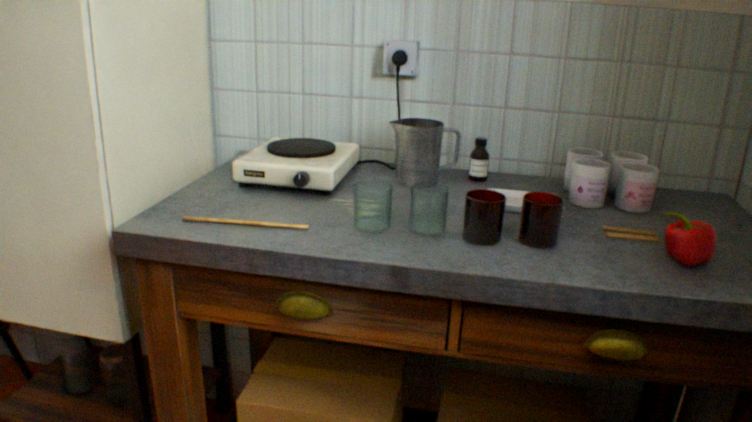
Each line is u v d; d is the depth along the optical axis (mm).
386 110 1458
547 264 929
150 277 1048
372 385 1343
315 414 1245
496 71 1373
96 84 1063
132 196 1215
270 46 1463
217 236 992
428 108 1436
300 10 1418
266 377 1357
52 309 1246
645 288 856
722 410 1290
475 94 1401
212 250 971
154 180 1295
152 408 1576
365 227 1056
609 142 1375
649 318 856
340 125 1496
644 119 1340
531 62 1350
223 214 1094
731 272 917
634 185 1164
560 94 1362
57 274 1208
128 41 1142
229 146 1579
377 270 921
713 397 1349
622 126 1355
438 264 917
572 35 1311
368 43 1412
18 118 1098
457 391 1363
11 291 1255
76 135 1083
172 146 1357
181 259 990
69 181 1122
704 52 1263
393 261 922
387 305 971
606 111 1352
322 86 1471
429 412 1583
